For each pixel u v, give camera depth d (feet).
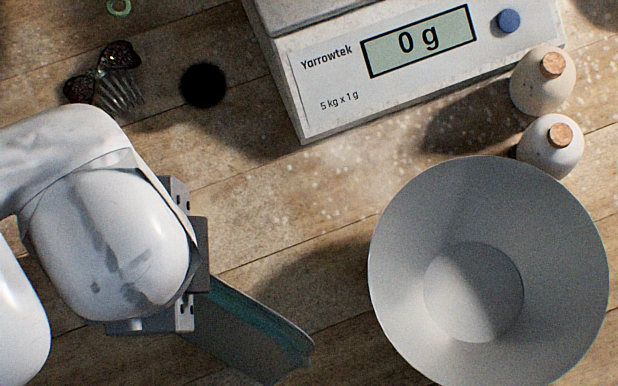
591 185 4.433
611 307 4.332
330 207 4.342
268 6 4.191
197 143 4.361
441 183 4.191
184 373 4.167
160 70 4.415
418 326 4.167
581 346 4.061
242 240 4.290
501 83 4.500
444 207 4.240
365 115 4.340
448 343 4.200
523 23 4.415
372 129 4.422
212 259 4.266
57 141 2.579
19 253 4.222
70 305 2.598
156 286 2.591
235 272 4.262
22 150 2.546
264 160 4.364
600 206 4.417
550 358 4.091
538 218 4.238
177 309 2.933
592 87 4.523
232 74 4.431
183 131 4.368
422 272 4.279
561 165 4.216
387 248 4.134
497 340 4.245
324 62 4.277
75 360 4.150
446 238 4.302
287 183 4.351
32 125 2.585
